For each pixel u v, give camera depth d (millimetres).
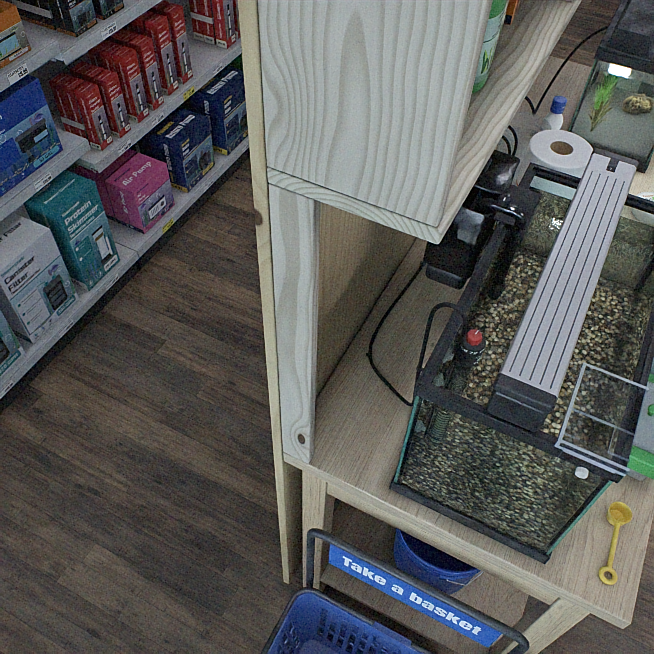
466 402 792
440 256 1036
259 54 532
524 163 1196
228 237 2616
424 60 466
